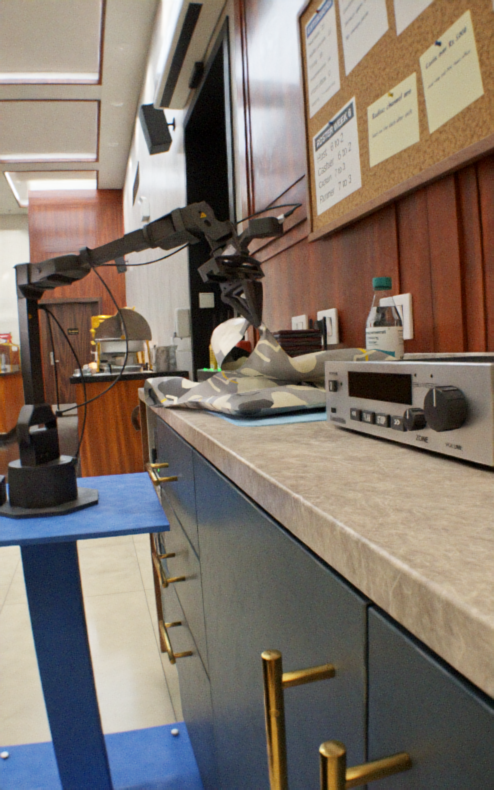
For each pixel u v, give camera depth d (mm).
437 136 892
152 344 5828
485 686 180
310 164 1430
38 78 5704
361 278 1251
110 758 1238
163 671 1677
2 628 1949
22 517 919
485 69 756
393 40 985
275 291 1845
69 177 9628
